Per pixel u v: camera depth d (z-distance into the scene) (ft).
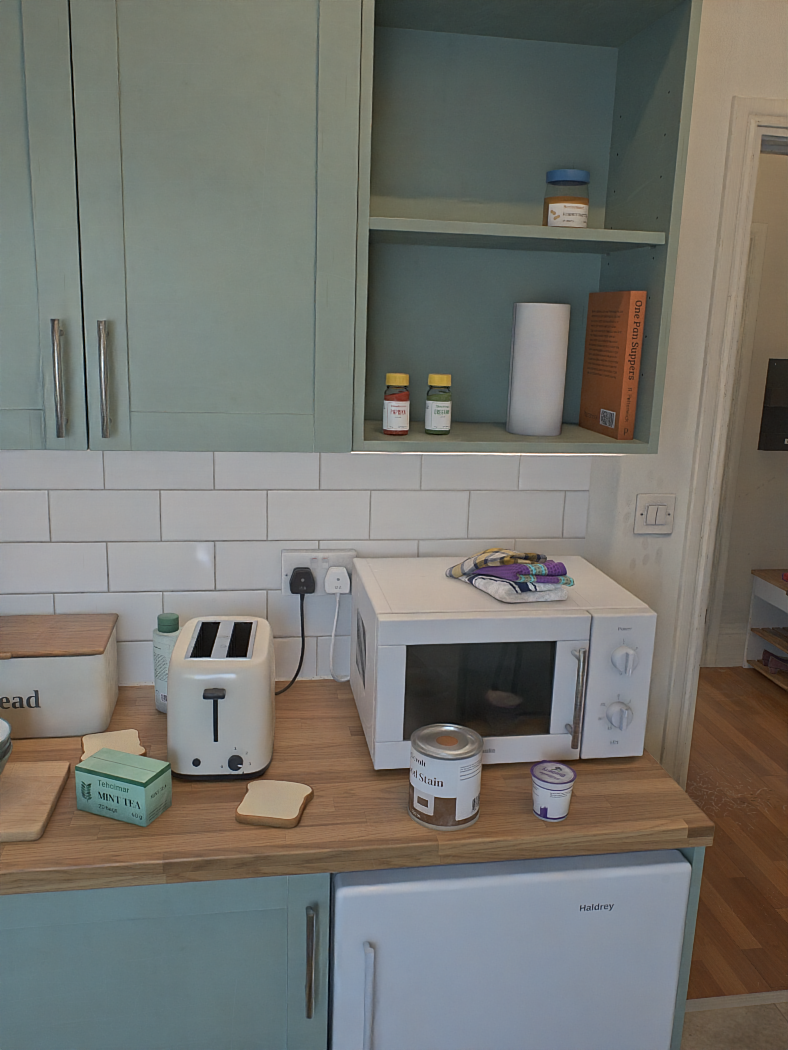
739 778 11.004
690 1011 7.238
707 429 6.041
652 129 4.935
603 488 6.078
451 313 5.575
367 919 4.232
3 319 4.270
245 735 4.601
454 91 5.281
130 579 5.659
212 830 4.222
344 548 5.844
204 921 4.184
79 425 4.412
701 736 12.093
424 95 5.259
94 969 4.147
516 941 4.399
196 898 4.122
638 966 4.556
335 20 4.188
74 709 5.039
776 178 12.967
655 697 6.516
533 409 5.134
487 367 5.690
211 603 5.781
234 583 5.776
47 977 4.117
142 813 4.207
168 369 4.446
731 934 8.174
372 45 4.299
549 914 4.395
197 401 4.504
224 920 4.200
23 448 4.394
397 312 5.519
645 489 6.130
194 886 4.107
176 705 4.553
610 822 4.407
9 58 4.028
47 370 4.330
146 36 4.098
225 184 4.296
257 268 4.407
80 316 4.299
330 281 4.453
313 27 4.203
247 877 4.068
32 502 5.454
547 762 4.519
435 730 4.483
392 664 4.617
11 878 3.881
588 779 4.814
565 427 5.628
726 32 5.525
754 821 10.057
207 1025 4.314
